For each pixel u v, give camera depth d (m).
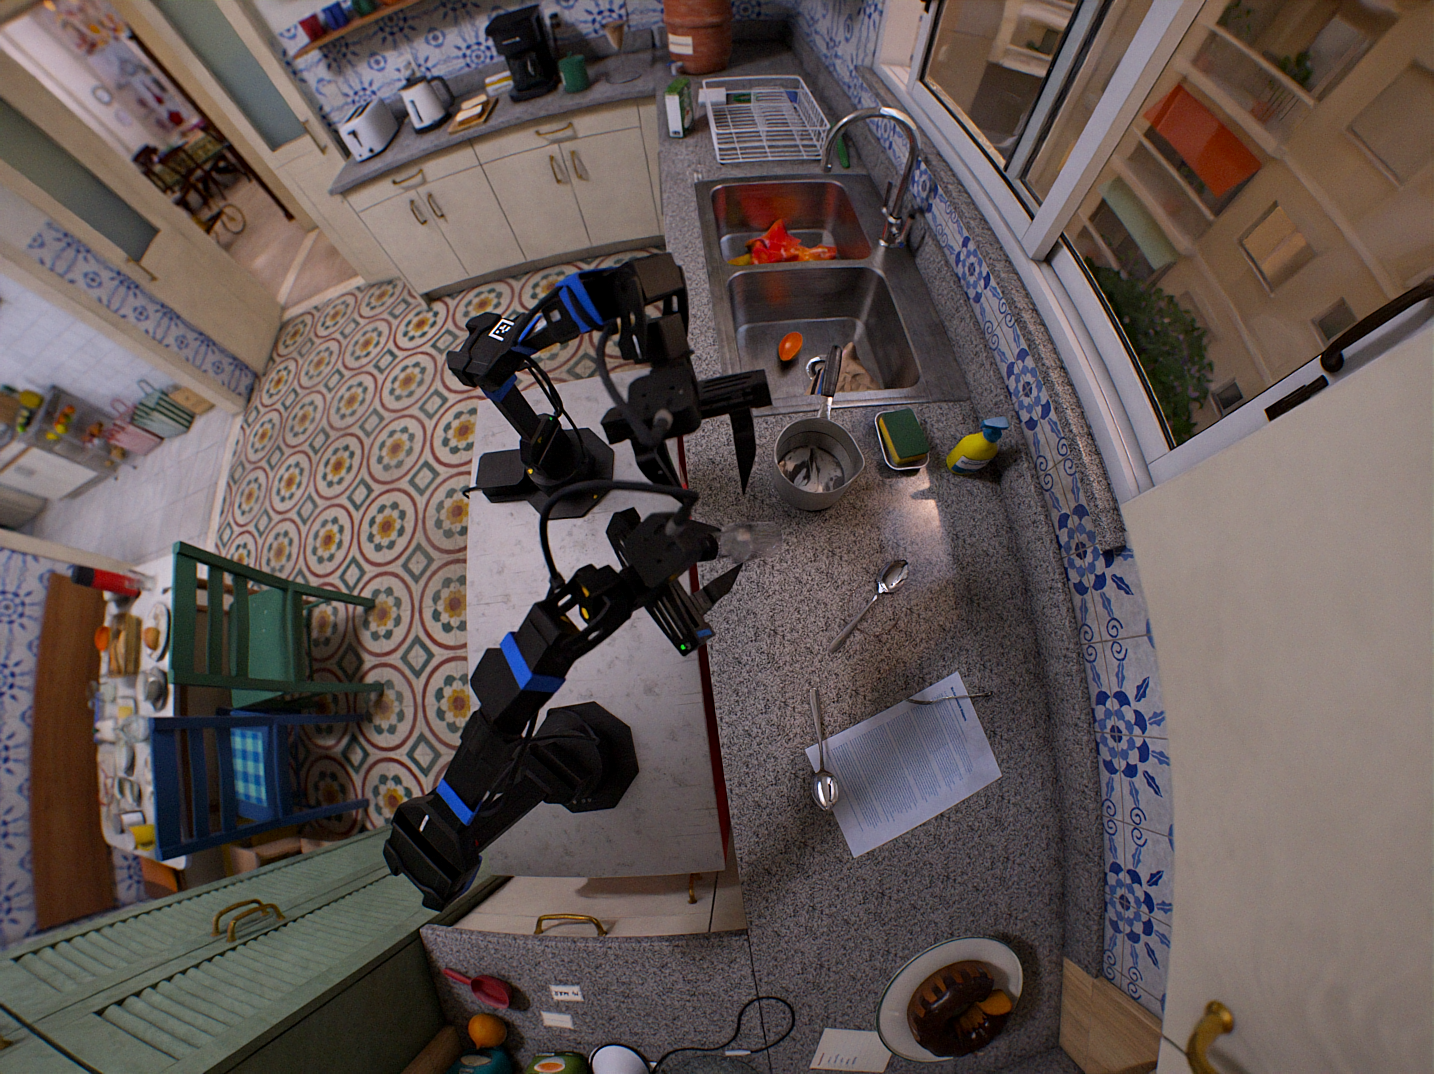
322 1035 0.336
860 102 0.990
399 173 1.273
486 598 0.877
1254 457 0.132
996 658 0.756
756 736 0.731
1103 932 0.541
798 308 1.079
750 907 0.664
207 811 0.762
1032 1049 0.563
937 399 0.869
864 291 1.029
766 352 1.094
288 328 2.113
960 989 0.501
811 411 0.863
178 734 0.844
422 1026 0.524
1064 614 0.677
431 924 0.659
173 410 1.804
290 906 0.598
